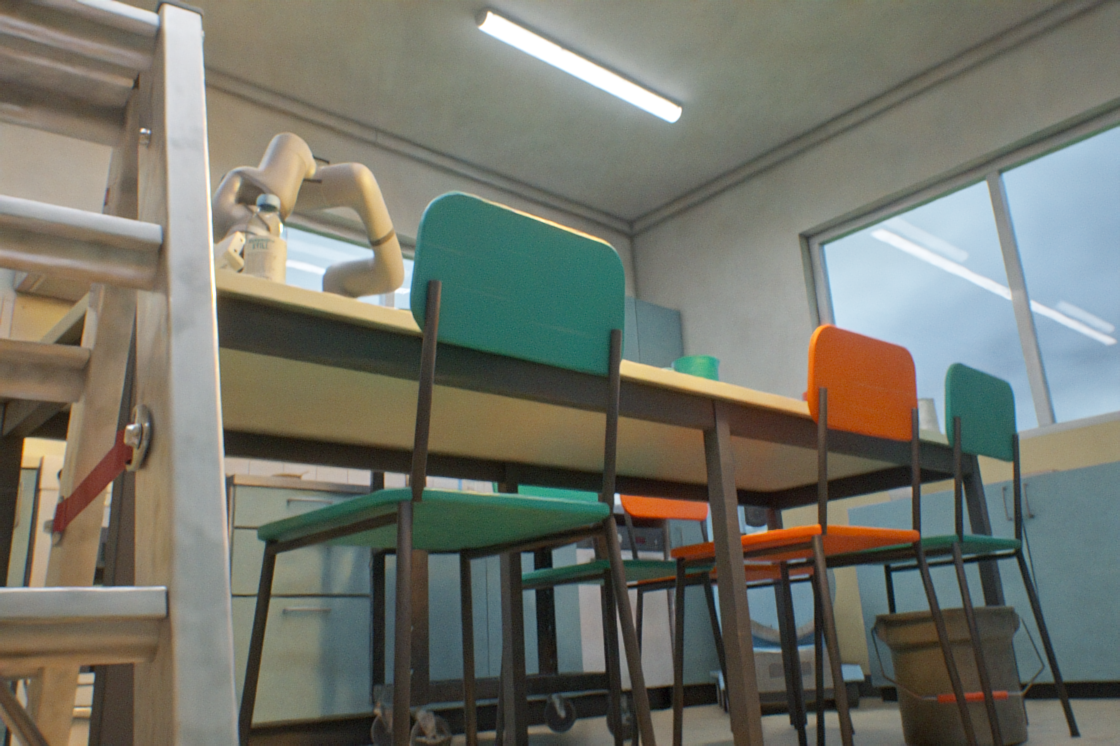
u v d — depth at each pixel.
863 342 1.994
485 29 3.936
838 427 1.900
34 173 3.600
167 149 0.666
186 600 0.477
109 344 0.849
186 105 0.703
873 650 3.951
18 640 0.449
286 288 1.287
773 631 3.639
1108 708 2.948
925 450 2.462
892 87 4.660
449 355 1.478
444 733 2.686
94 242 0.609
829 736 2.623
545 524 1.441
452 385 1.491
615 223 5.831
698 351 5.394
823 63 4.432
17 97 0.824
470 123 4.735
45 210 0.585
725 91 4.603
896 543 2.064
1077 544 3.438
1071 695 3.413
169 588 0.481
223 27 3.927
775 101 4.715
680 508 3.067
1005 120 4.265
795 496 3.034
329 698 3.192
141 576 0.542
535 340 1.352
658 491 2.739
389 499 1.178
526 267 1.356
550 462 2.420
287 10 3.851
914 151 4.582
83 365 0.860
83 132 0.858
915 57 4.432
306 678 3.156
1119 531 3.344
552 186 5.415
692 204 5.603
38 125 0.841
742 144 5.096
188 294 0.596
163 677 0.467
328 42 4.061
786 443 2.075
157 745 0.459
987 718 2.128
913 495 2.047
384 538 1.483
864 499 4.463
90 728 1.035
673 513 3.035
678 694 1.979
